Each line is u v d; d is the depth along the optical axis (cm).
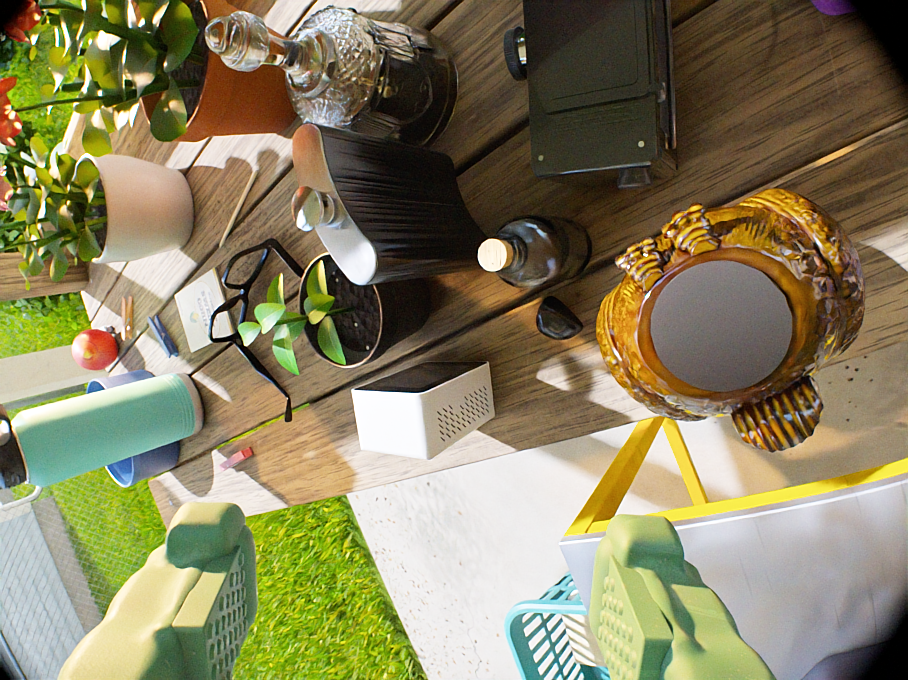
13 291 69.8
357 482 46.9
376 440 30.7
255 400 54.5
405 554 171.3
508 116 30.6
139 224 48.0
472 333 35.6
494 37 29.9
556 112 21.9
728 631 7.6
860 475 34.8
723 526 39.2
